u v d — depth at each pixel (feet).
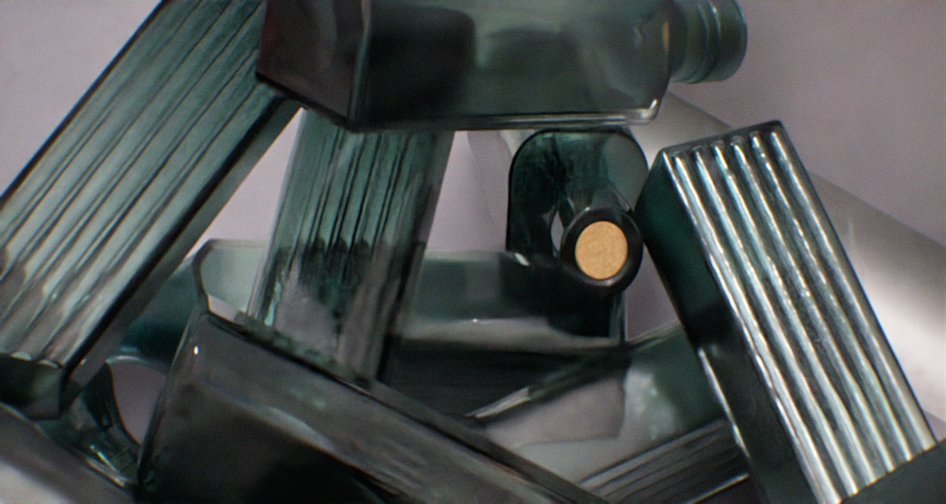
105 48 2.540
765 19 2.225
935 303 2.189
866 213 2.223
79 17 2.581
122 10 2.592
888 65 2.145
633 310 2.241
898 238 2.206
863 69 2.166
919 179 2.167
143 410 2.131
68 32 2.560
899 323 2.202
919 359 2.181
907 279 2.205
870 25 2.142
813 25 2.188
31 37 2.552
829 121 2.216
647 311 2.240
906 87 2.139
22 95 2.476
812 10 2.182
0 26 2.567
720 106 2.304
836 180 2.236
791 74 2.227
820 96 2.212
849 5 2.151
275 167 2.393
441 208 2.349
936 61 2.106
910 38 2.117
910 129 2.153
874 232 2.222
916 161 2.162
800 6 2.190
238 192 2.362
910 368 2.179
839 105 2.201
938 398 2.154
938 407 2.147
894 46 2.132
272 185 2.371
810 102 2.223
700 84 2.312
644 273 2.281
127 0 2.607
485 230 2.325
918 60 2.119
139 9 2.594
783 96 2.244
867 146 2.195
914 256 2.199
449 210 2.347
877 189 2.205
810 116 2.230
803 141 2.247
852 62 2.172
